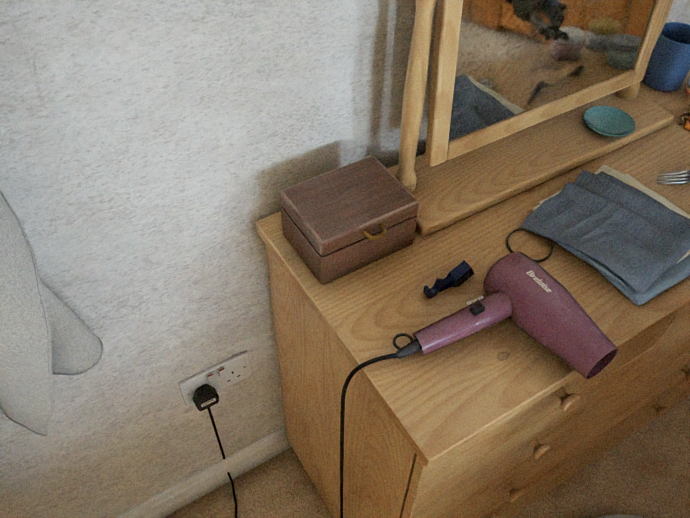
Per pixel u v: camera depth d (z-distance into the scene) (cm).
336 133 99.9
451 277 90.6
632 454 165.2
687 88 125.0
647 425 170.8
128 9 69.8
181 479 147.9
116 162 81.9
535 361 83.3
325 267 88.4
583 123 114.7
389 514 103.2
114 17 69.6
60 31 67.5
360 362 82.8
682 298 90.8
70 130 75.6
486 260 95.1
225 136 88.6
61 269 88.6
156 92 78.3
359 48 91.0
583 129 113.5
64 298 92.3
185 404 126.7
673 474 161.8
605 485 159.6
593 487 159.2
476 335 85.9
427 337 81.3
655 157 112.0
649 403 143.4
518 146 109.9
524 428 96.6
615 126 113.2
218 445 146.6
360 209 89.0
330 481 133.3
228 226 100.7
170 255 98.1
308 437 135.4
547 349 82.0
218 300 111.6
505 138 111.3
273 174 98.5
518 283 82.6
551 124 114.3
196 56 78.0
